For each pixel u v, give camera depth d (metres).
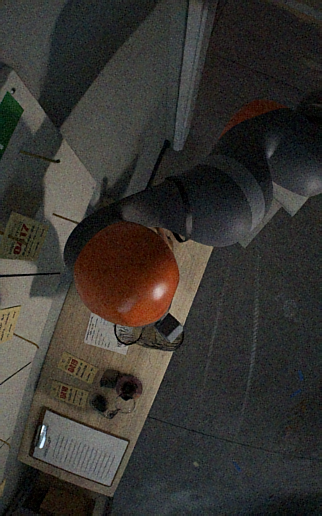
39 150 0.426
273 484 1.907
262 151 0.465
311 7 1.850
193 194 0.416
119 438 0.955
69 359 0.954
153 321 0.439
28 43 0.306
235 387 1.906
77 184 0.645
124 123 0.862
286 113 0.498
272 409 1.910
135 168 1.294
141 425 0.960
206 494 1.899
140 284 0.323
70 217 0.683
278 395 1.911
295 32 1.929
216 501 1.900
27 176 0.424
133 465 1.893
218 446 1.903
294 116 0.497
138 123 1.023
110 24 0.479
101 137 0.724
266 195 0.441
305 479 1.911
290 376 1.912
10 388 0.654
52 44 0.354
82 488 1.379
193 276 0.965
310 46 1.930
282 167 0.516
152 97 1.056
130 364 0.960
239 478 1.904
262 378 1.909
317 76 1.929
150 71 0.879
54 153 0.479
